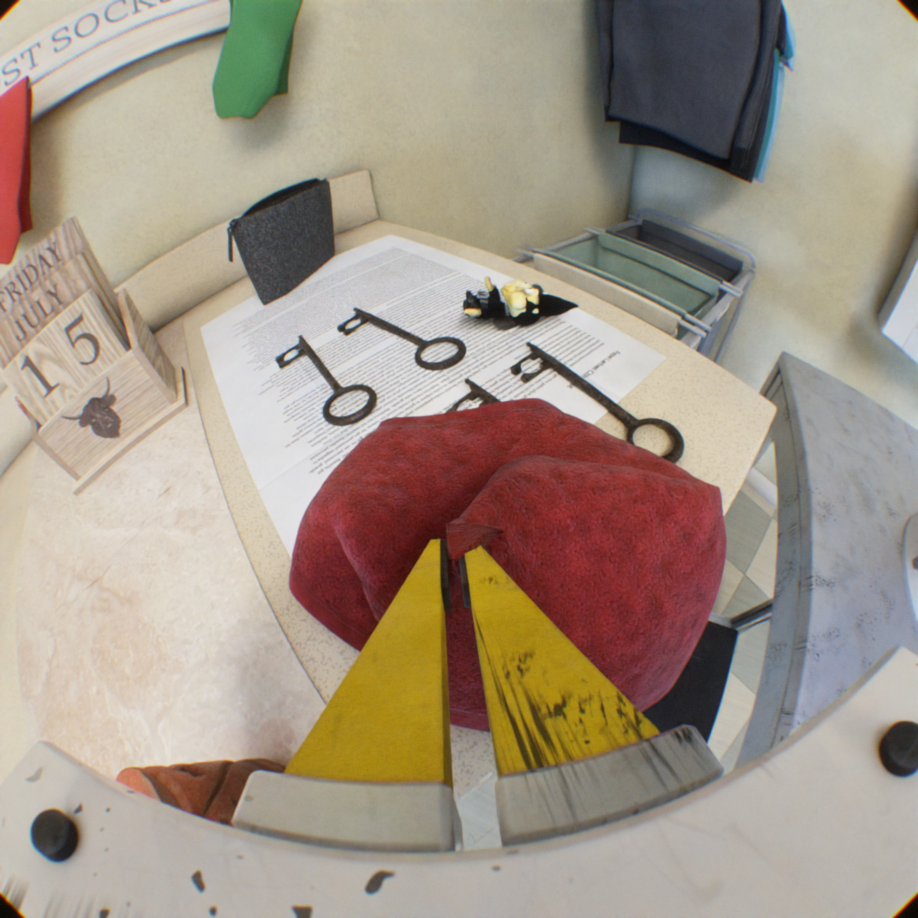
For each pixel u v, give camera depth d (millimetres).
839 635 130
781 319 756
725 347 937
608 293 614
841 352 626
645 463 182
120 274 318
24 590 159
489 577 97
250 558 183
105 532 196
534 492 147
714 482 187
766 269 712
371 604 151
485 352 271
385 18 272
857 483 191
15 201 110
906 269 310
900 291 340
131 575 174
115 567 178
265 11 156
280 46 205
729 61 246
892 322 388
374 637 74
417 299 330
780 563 210
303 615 162
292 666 145
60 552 185
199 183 321
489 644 68
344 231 507
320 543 167
